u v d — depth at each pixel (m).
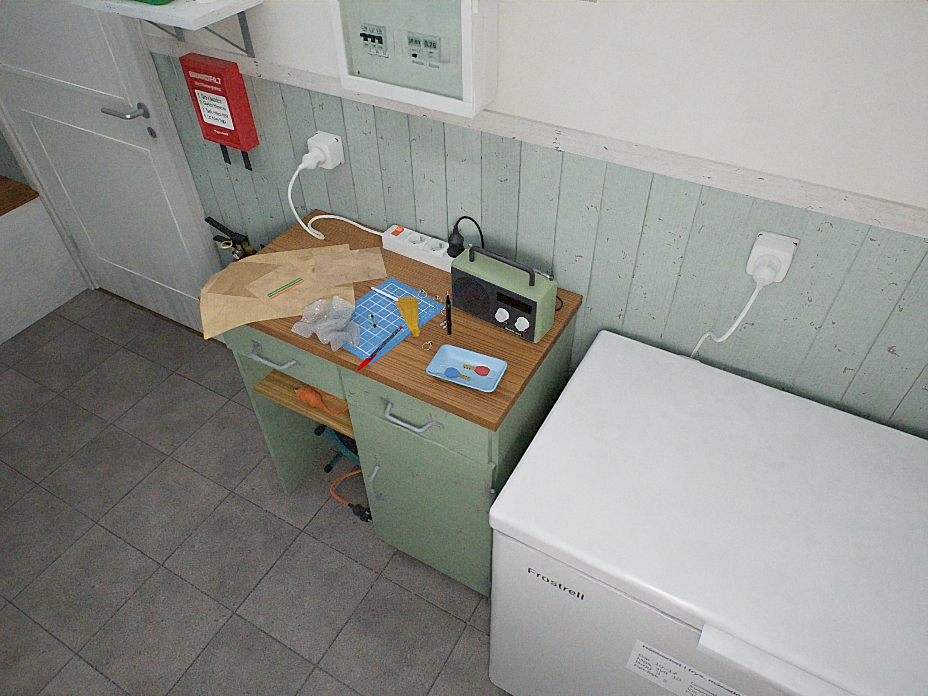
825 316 1.269
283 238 1.707
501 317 1.374
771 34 1.019
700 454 1.199
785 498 1.129
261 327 1.473
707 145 1.175
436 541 1.743
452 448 1.406
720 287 1.341
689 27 1.071
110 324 2.777
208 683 1.731
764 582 1.021
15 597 1.913
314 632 1.823
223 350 2.650
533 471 1.178
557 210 1.429
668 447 1.212
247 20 1.534
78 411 2.426
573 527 1.096
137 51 1.774
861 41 0.967
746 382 1.326
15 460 2.269
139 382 2.529
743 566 1.041
